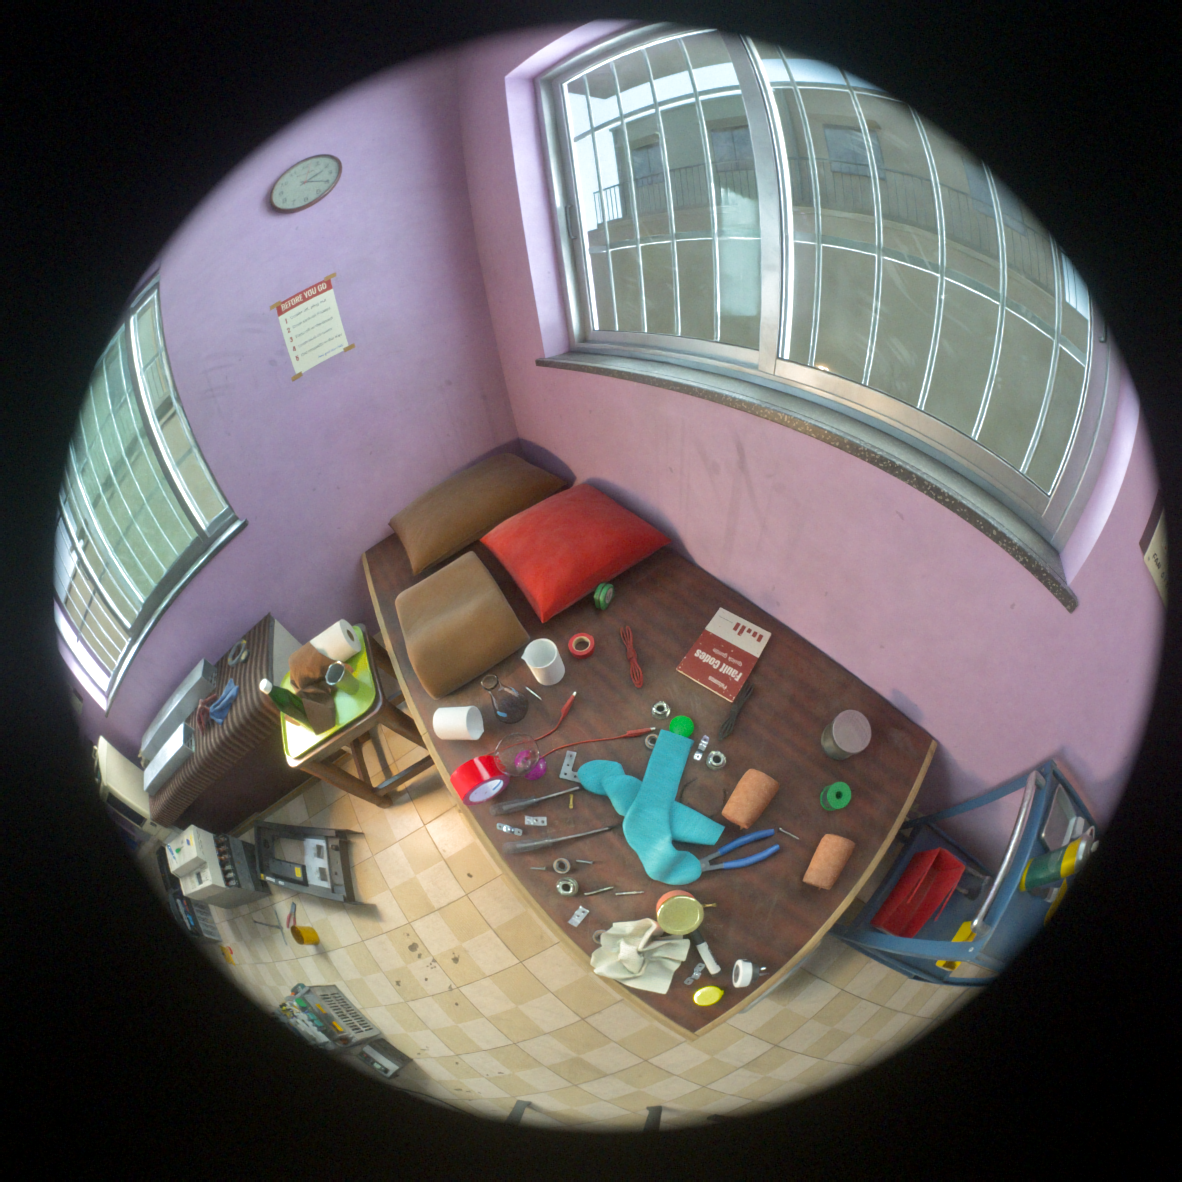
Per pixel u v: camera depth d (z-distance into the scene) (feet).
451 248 2.485
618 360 2.669
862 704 2.036
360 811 3.023
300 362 2.168
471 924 2.184
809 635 2.467
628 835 1.680
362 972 1.254
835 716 2.026
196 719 1.726
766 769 1.878
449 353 3.379
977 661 1.243
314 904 1.817
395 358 2.968
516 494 3.690
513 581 3.254
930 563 1.371
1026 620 0.872
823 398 1.700
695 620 2.759
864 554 1.742
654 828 1.686
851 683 2.170
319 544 3.427
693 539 3.039
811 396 1.758
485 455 4.558
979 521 0.971
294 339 1.955
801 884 1.289
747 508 2.351
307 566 3.410
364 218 1.535
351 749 3.213
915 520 1.355
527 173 1.593
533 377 3.533
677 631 2.706
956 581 1.255
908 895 1.218
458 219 2.246
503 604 2.640
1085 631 0.456
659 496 3.081
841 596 2.037
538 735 2.213
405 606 2.775
